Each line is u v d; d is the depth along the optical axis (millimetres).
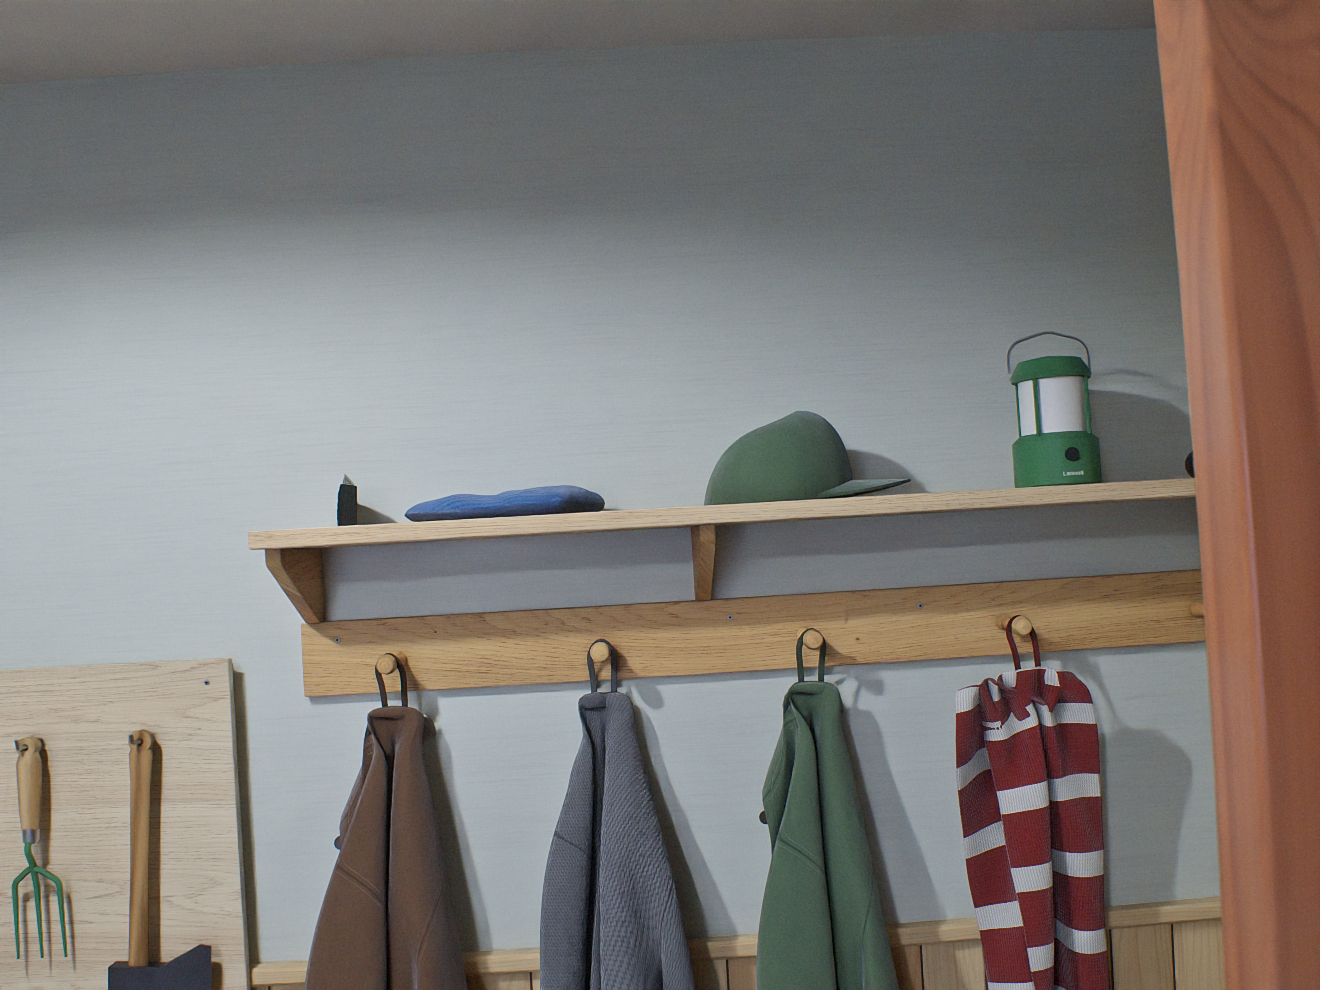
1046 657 1601
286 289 1593
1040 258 1622
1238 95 310
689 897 1576
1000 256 1621
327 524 1582
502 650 1562
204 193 1595
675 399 1601
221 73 1602
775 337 1608
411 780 1475
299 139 1601
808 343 1609
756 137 1618
